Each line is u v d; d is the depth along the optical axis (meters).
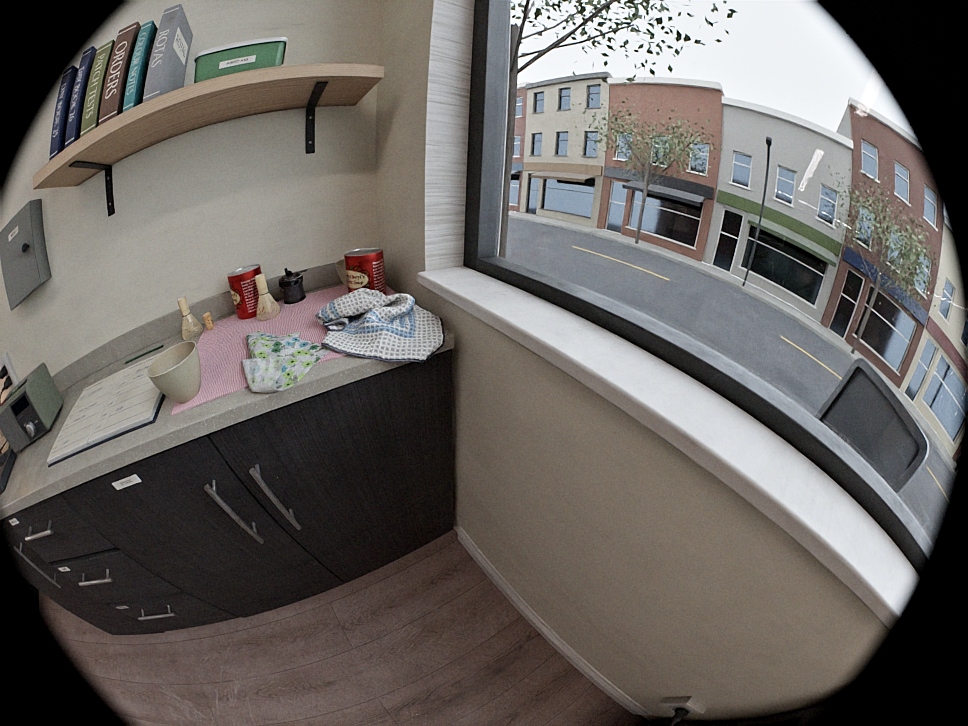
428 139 0.431
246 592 0.470
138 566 0.222
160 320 0.443
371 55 0.437
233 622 0.514
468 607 0.766
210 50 0.141
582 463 0.369
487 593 0.813
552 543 0.487
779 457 0.169
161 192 0.320
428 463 0.652
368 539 0.667
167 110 0.160
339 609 0.700
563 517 0.437
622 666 0.371
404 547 0.810
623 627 0.355
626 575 0.335
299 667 0.466
